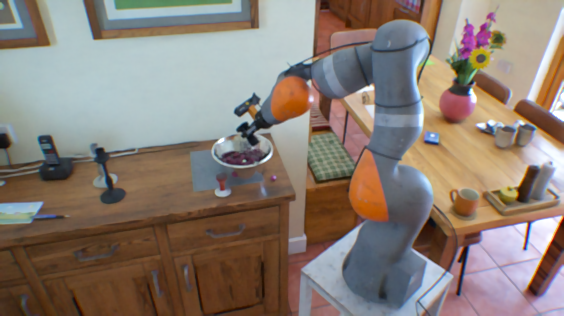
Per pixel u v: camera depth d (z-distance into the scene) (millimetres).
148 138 1783
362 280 1304
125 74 1602
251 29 1624
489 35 1955
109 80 1600
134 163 1686
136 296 1678
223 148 1652
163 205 1475
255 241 1654
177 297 1730
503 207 1605
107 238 1459
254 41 1655
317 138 2575
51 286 1522
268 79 1765
